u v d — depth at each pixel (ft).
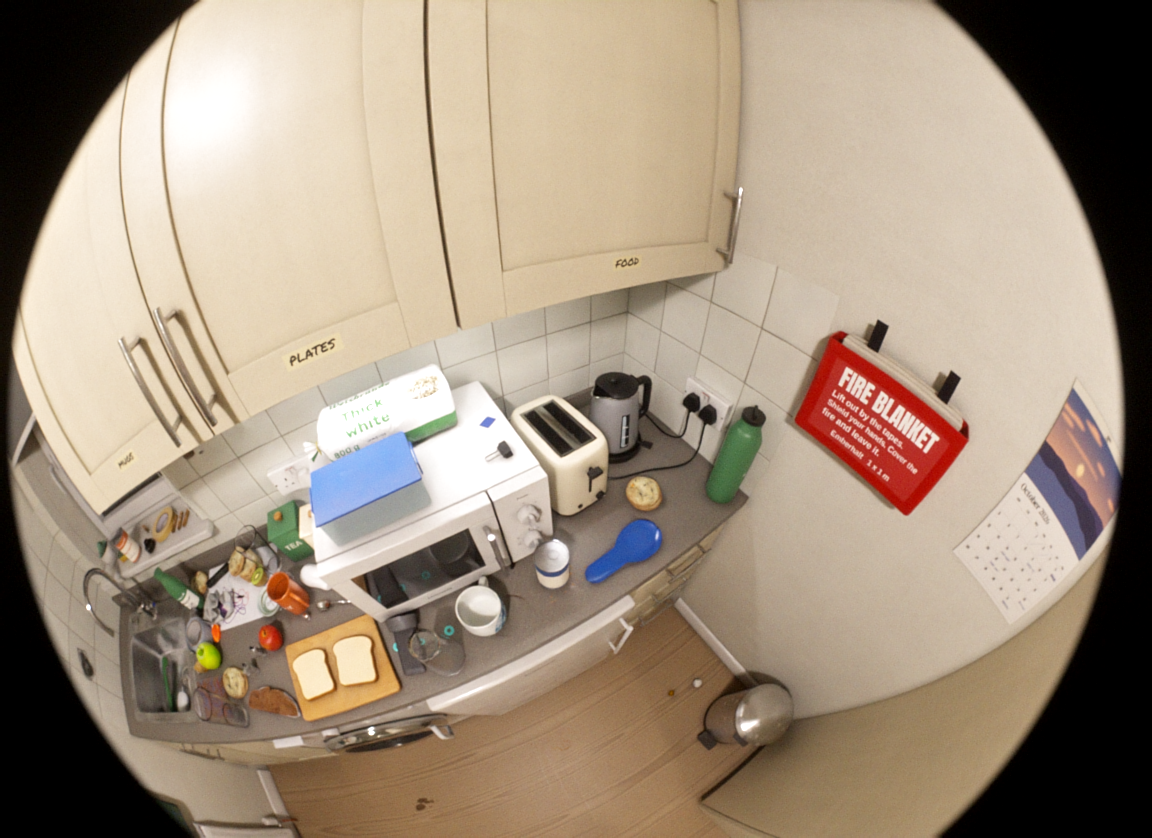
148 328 0.598
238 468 2.007
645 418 3.716
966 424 0.994
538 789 2.758
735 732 2.483
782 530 2.606
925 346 1.158
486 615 2.165
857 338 1.508
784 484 2.465
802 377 2.032
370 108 0.738
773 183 1.587
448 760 3.000
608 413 2.957
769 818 1.166
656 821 2.245
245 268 0.826
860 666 1.895
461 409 2.503
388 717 1.964
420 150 0.949
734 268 2.179
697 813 2.239
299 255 0.945
